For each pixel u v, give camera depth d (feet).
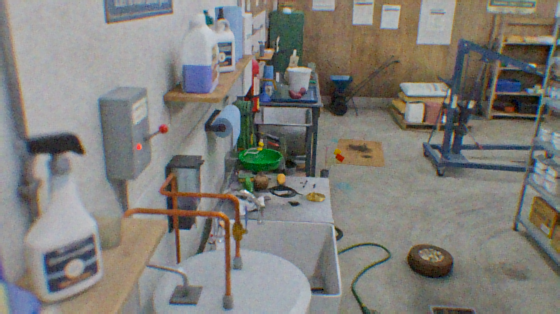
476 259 12.213
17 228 2.686
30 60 2.746
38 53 2.827
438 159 17.619
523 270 11.789
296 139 13.578
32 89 2.779
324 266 8.007
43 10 2.862
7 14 2.396
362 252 12.390
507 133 23.089
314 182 9.423
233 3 10.556
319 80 26.633
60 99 3.108
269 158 10.716
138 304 4.862
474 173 17.938
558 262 11.376
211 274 4.892
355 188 16.310
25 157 2.637
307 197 8.740
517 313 10.210
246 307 4.411
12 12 2.558
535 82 26.088
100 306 2.496
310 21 25.564
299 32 20.756
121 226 3.313
